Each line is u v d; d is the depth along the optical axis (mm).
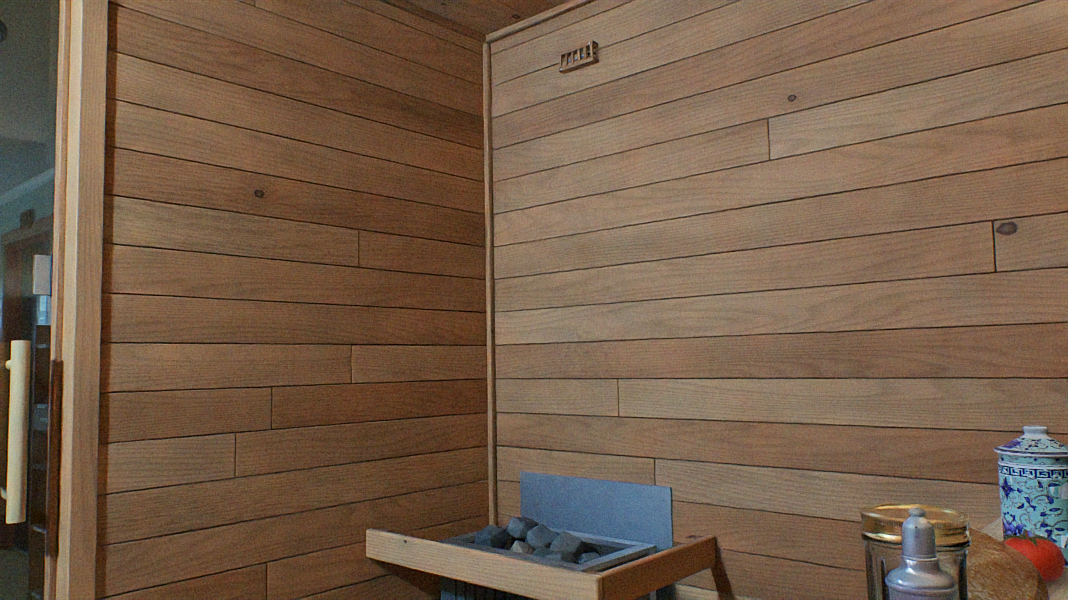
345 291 1785
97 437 1374
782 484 1563
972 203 1358
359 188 1831
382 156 1887
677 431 1727
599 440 1867
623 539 1803
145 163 1470
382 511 1823
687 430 1711
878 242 1460
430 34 2030
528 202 2053
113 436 1399
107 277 1408
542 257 2012
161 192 1489
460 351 2038
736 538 1624
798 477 1542
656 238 1785
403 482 1874
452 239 2041
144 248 1459
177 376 1490
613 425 1842
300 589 1654
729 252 1663
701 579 1673
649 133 1810
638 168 1826
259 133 1649
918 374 1404
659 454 1755
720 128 1689
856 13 1505
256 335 1615
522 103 2082
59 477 1373
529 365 2026
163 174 1494
